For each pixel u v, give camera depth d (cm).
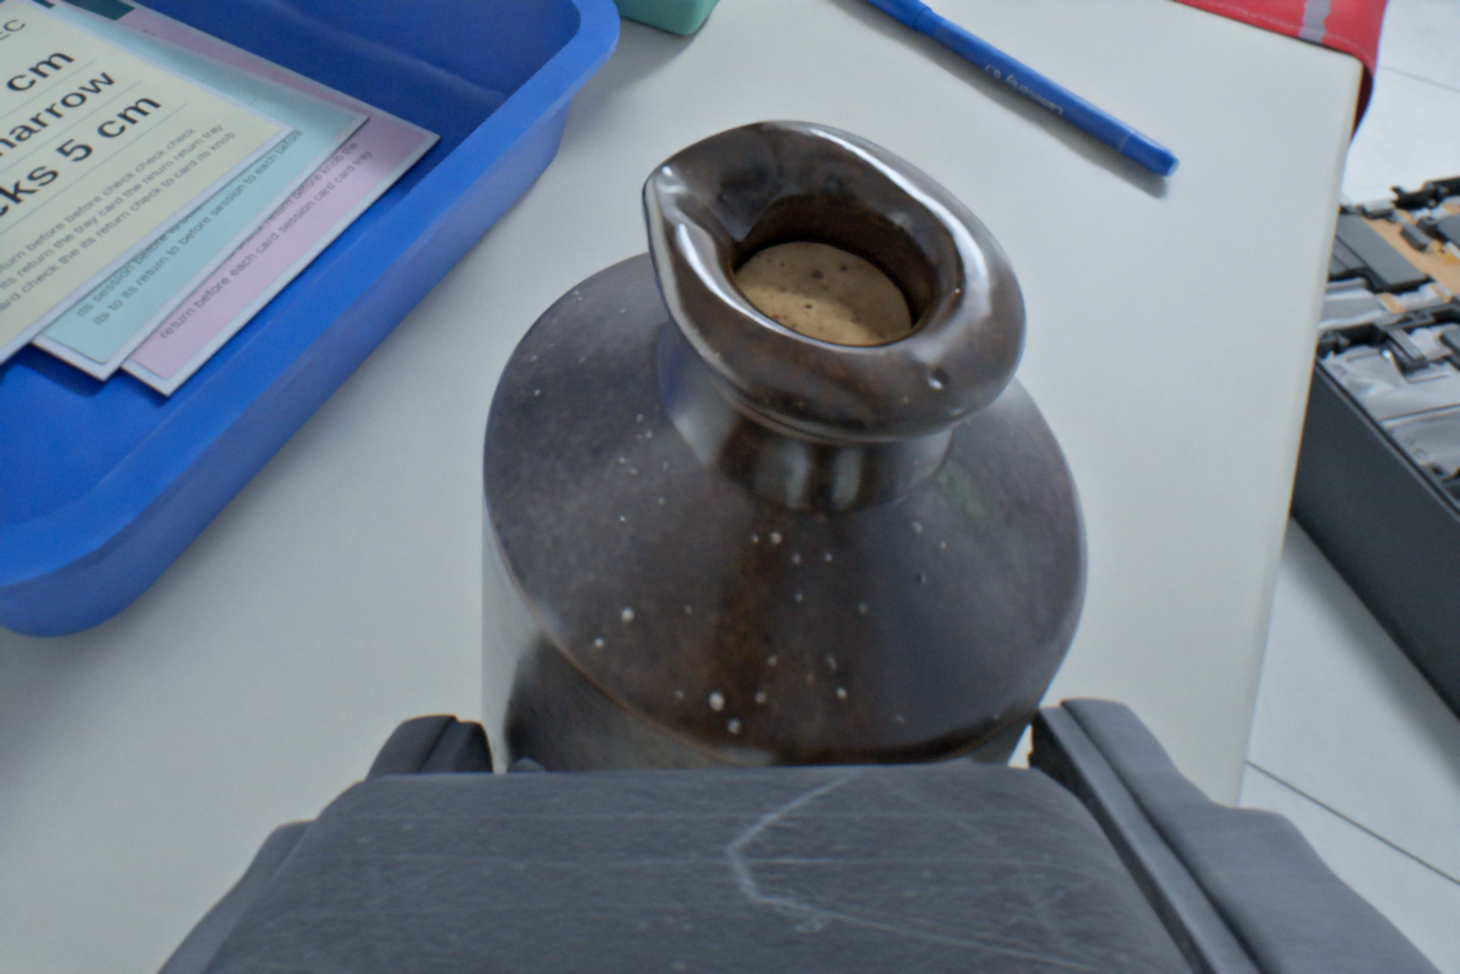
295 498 26.2
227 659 23.3
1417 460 106.7
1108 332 30.8
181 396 28.0
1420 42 186.1
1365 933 8.9
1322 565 112.8
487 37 36.4
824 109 38.1
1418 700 102.7
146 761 21.8
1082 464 27.5
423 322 30.4
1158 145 35.7
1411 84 176.9
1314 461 113.5
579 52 31.9
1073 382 29.5
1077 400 29.0
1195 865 10.0
